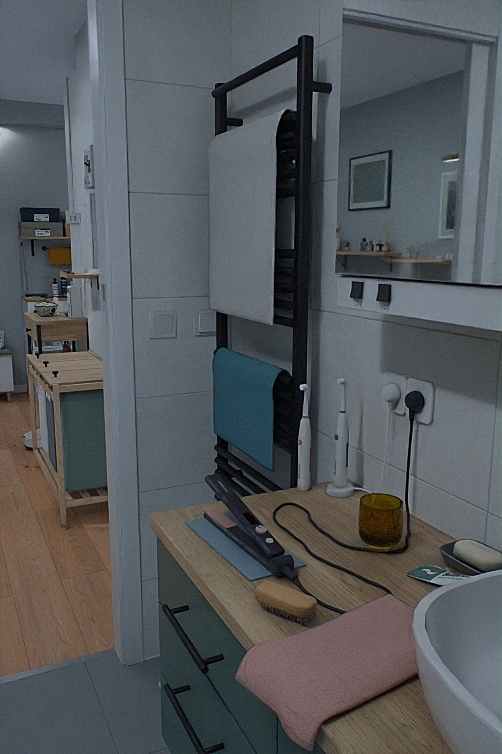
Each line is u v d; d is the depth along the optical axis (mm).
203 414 2069
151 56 1802
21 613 2400
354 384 1468
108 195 1812
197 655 1036
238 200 1663
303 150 1444
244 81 1645
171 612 1158
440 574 1055
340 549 1168
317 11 1479
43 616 2381
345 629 902
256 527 1119
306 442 1420
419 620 724
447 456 1213
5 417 5116
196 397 2047
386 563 1117
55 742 1779
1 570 2716
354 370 1464
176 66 1837
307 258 1497
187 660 1212
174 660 1289
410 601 998
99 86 1761
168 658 1326
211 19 1855
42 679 2037
